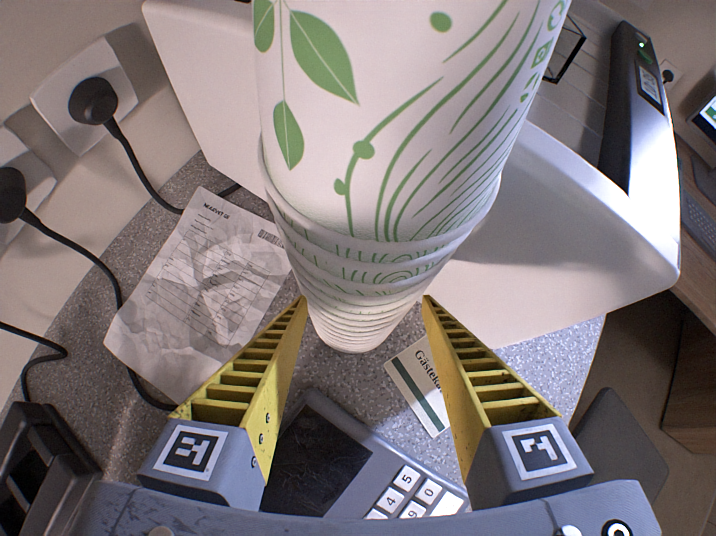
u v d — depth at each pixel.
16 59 0.122
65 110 0.181
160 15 0.158
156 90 0.267
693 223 0.588
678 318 1.295
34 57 0.136
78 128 0.203
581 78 0.200
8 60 0.117
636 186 0.118
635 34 0.214
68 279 0.283
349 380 0.284
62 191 0.230
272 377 0.111
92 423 0.242
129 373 0.261
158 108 0.284
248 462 0.079
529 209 0.135
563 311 0.176
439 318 0.155
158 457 0.067
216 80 0.194
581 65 0.206
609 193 0.114
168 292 0.302
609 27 0.251
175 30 0.165
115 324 0.277
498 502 0.063
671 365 1.191
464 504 0.211
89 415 0.245
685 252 0.567
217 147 0.291
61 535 0.173
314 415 0.233
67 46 0.156
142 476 0.061
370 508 0.208
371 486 0.215
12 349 0.231
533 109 0.172
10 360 0.231
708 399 0.844
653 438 1.049
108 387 0.259
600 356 1.203
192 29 0.157
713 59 0.492
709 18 0.411
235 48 0.155
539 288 0.175
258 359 0.124
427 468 0.226
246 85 0.181
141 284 0.303
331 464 0.219
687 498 0.899
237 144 0.260
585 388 1.147
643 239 0.108
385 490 0.214
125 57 0.212
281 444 0.222
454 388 0.112
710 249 0.565
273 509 0.202
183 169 0.361
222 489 0.062
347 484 0.214
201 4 0.149
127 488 0.050
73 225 0.261
